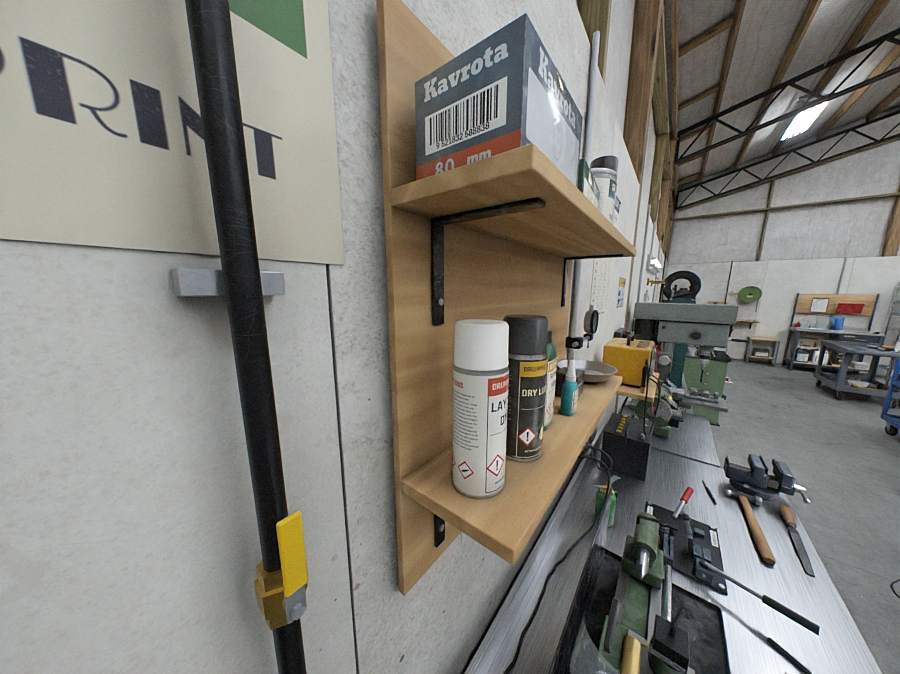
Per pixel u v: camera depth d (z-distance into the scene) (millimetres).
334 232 269
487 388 295
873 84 4429
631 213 1708
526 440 380
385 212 300
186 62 181
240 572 239
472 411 301
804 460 2826
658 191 3382
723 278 6882
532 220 348
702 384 3574
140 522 189
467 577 563
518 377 367
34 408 152
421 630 458
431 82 265
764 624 673
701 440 1535
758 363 6592
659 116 2957
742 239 6677
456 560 522
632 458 1183
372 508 347
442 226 351
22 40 137
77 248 157
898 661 1294
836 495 2344
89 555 173
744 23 2961
